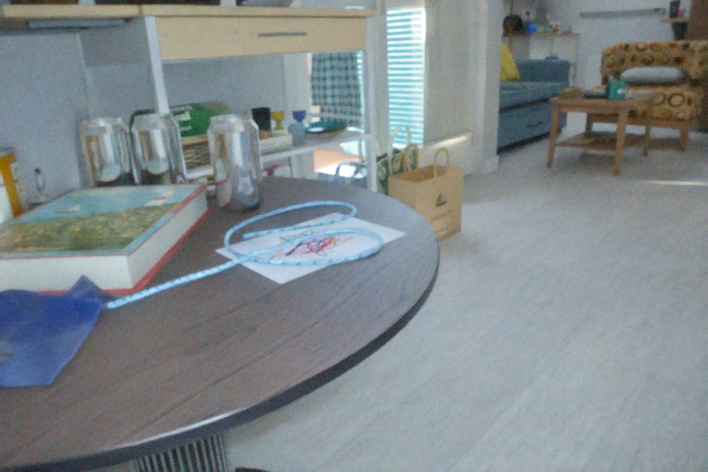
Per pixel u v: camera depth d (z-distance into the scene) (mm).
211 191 753
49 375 351
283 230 614
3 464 275
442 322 1479
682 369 1210
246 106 1794
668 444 988
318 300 445
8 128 1285
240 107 1777
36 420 309
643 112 3573
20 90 1286
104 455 284
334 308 430
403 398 1167
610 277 1700
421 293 449
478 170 3105
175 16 1100
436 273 494
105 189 695
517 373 1234
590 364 1251
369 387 1211
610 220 2229
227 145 654
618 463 951
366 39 1502
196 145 1245
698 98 3425
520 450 998
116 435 295
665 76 3500
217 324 413
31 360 371
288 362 359
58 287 480
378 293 453
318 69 1706
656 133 4176
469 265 1847
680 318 1430
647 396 1126
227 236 597
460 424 1077
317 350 371
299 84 2007
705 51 3373
